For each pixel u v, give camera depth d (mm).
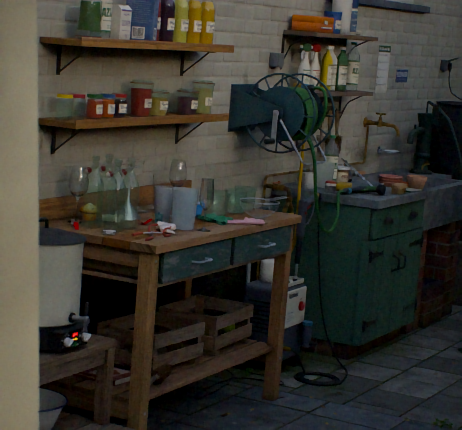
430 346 7900
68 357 5015
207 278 6992
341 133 8300
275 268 6399
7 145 1429
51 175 5622
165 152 6430
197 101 6329
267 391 6476
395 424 6260
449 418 6431
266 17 7181
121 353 5768
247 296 6997
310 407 6418
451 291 8845
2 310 1445
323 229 7041
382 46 8693
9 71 1421
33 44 1426
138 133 6190
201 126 6711
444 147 9193
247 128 6933
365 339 7399
